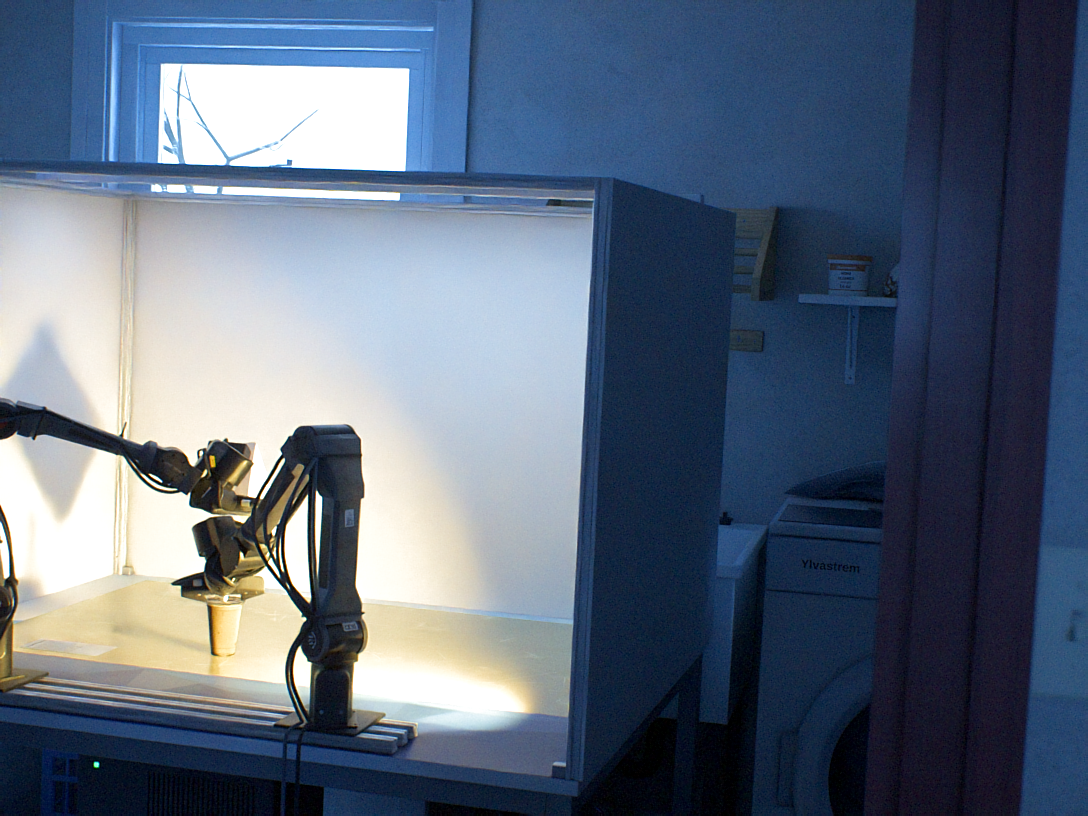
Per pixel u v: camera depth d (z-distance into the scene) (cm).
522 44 417.6
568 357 343.5
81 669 286.4
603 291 231.4
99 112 442.9
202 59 447.3
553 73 416.4
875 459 405.2
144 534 371.7
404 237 351.2
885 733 130.5
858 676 324.4
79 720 257.4
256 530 263.3
